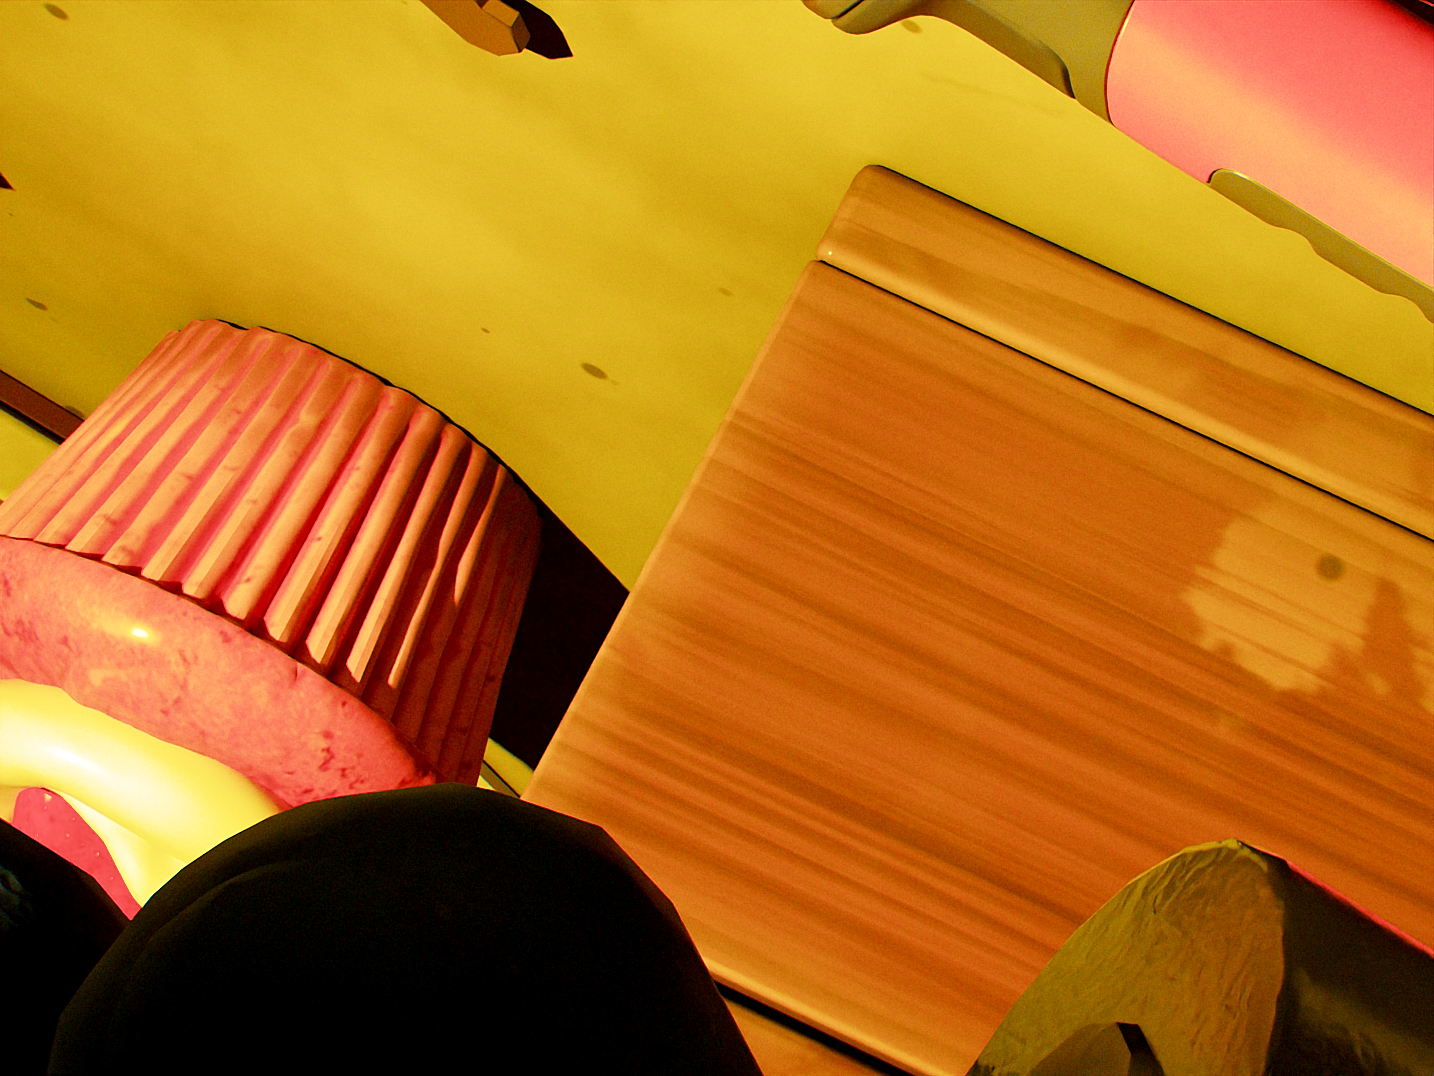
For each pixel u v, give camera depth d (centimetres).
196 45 43.3
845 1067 35.0
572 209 42.7
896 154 38.1
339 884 11.3
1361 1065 8.7
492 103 41.2
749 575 36.6
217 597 47.8
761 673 36.3
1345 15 30.0
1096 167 36.5
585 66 39.5
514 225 43.8
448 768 49.6
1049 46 30.0
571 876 11.5
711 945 35.3
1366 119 29.8
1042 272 38.0
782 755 36.0
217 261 48.9
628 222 42.3
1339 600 37.0
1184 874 9.5
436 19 40.1
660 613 36.4
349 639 48.4
